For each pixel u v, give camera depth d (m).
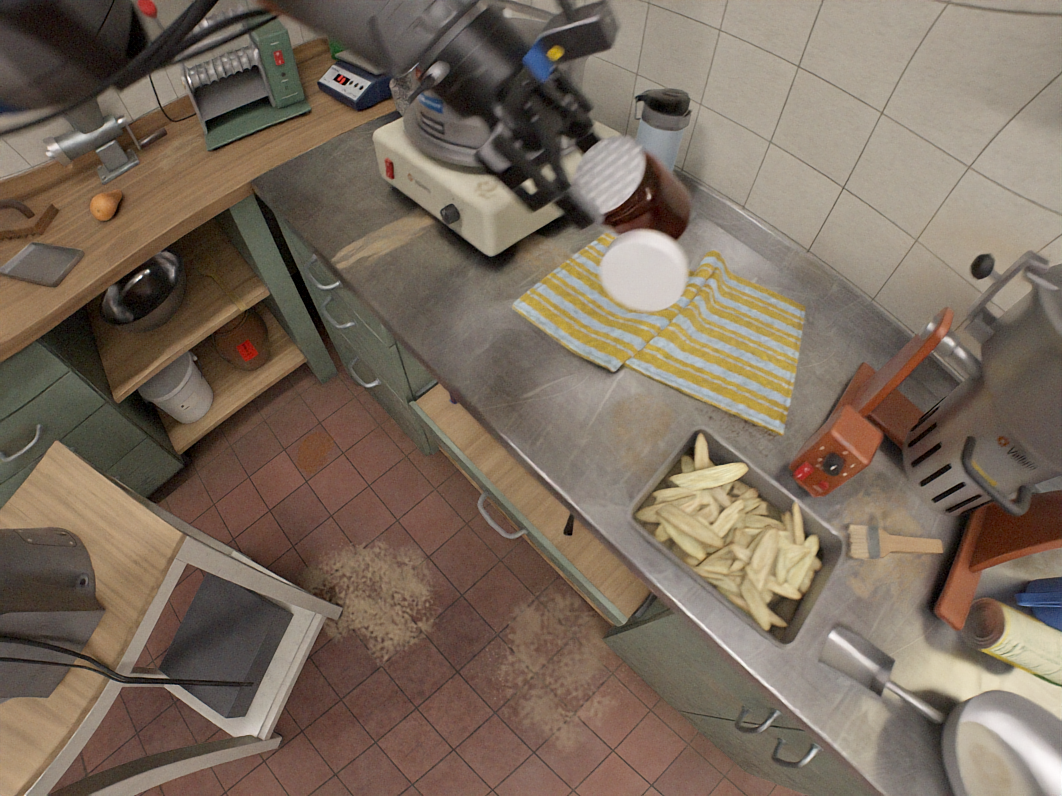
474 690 1.216
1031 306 0.359
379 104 1.166
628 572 0.974
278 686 1.059
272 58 1.019
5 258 0.874
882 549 0.587
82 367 0.995
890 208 0.649
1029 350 0.350
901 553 0.594
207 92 1.068
